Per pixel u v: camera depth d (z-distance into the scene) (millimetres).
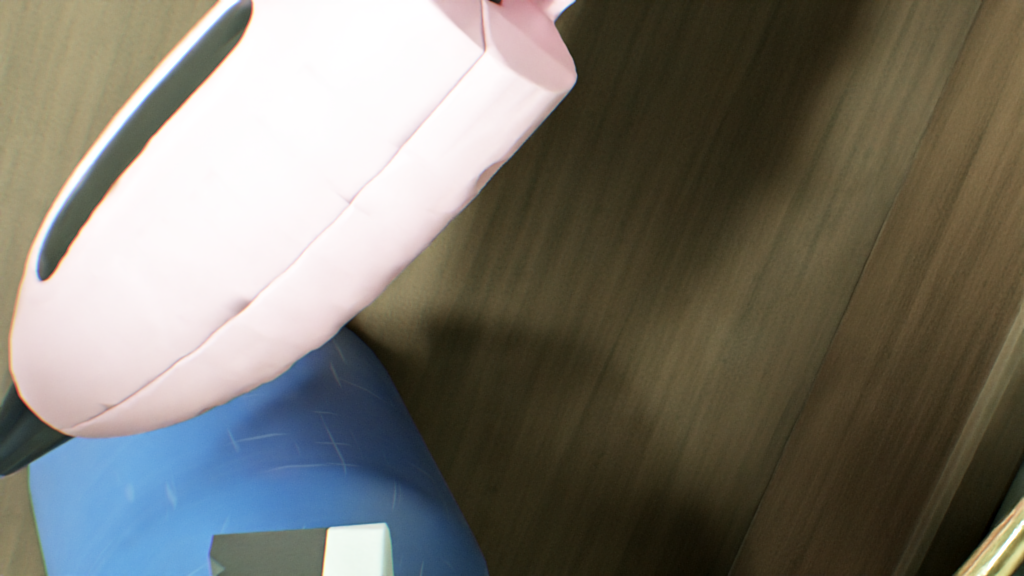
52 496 361
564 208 413
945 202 430
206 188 229
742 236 436
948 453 417
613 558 466
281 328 241
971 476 417
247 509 330
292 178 229
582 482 451
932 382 425
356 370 381
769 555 468
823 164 436
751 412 462
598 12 394
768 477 474
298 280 237
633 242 425
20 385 252
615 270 426
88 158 247
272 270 235
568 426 441
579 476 450
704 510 471
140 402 247
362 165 231
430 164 234
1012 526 249
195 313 237
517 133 240
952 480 416
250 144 228
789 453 467
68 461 360
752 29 411
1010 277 408
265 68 228
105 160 243
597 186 414
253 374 247
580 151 408
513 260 414
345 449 346
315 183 230
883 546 431
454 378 422
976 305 416
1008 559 249
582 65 398
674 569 476
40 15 345
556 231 415
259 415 349
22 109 352
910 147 443
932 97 439
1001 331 408
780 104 423
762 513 473
